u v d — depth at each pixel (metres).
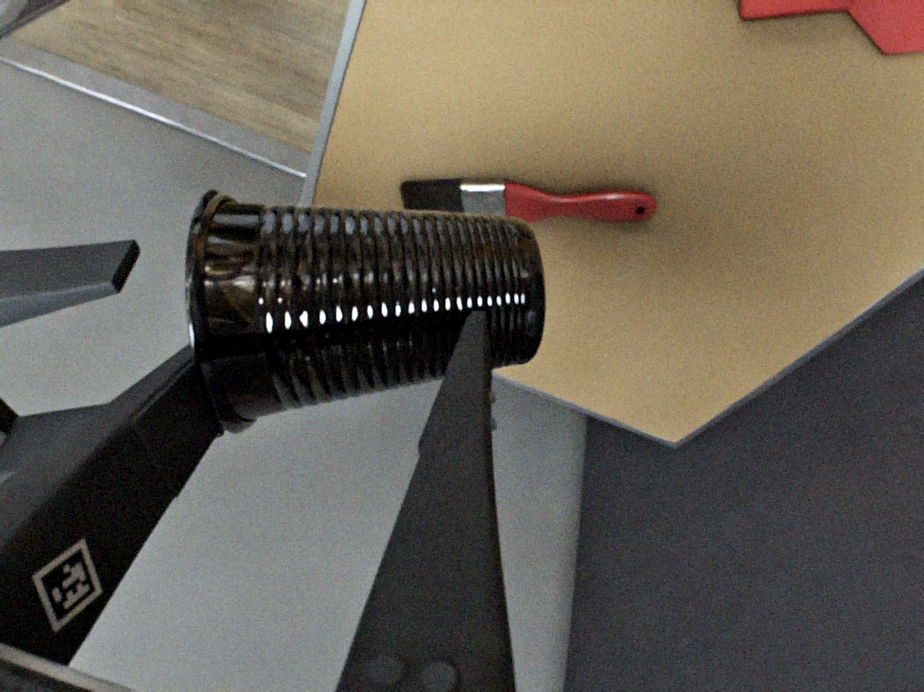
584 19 0.373
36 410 0.864
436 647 0.064
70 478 0.098
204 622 0.798
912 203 0.419
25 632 0.085
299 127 1.388
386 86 0.441
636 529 0.945
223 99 1.355
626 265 0.537
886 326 0.603
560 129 0.443
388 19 0.397
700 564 0.759
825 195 0.435
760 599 0.630
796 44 0.352
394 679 0.061
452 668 0.061
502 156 0.472
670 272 0.533
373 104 0.455
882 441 0.555
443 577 0.073
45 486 0.095
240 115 1.386
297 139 1.417
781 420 0.720
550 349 0.651
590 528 1.093
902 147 0.386
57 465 0.100
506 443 1.191
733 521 0.733
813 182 0.429
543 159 0.467
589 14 0.369
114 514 0.108
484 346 0.128
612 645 0.866
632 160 0.451
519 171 0.481
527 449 1.202
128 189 1.183
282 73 1.277
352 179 0.518
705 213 0.475
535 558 1.067
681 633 0.733
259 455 0.980
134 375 0.968
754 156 0.424
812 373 0.696
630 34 0.374
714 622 0.685
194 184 1.262
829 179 0.423
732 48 0.365
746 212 0.465
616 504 1.039
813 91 0.373
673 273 0.533
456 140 0.468
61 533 0.095
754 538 0.683
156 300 1.066
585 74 0.404
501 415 1.227
